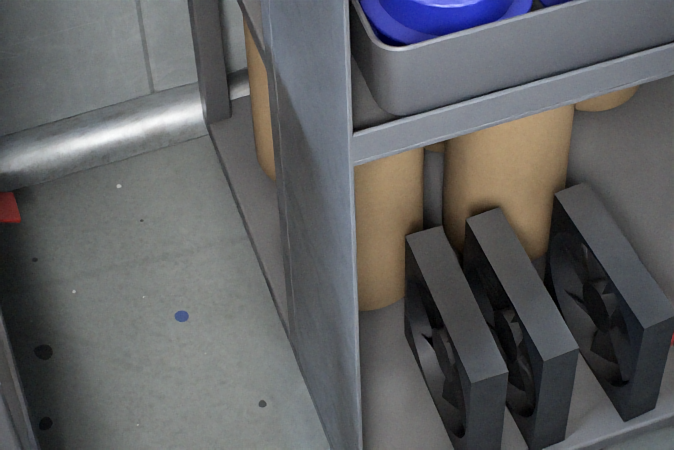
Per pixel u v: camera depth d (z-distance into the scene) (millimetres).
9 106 1378
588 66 889
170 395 1293
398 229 1223
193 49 1399
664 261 1307
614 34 893
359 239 1218
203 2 1288
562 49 889
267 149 1335
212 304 1339
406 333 1269
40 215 1393
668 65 906
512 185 1228
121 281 1354
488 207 1253
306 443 1266
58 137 1418
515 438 1224
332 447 1227
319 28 858
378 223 1206
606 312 1198
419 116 872
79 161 1421
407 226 1230
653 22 896
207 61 1339
